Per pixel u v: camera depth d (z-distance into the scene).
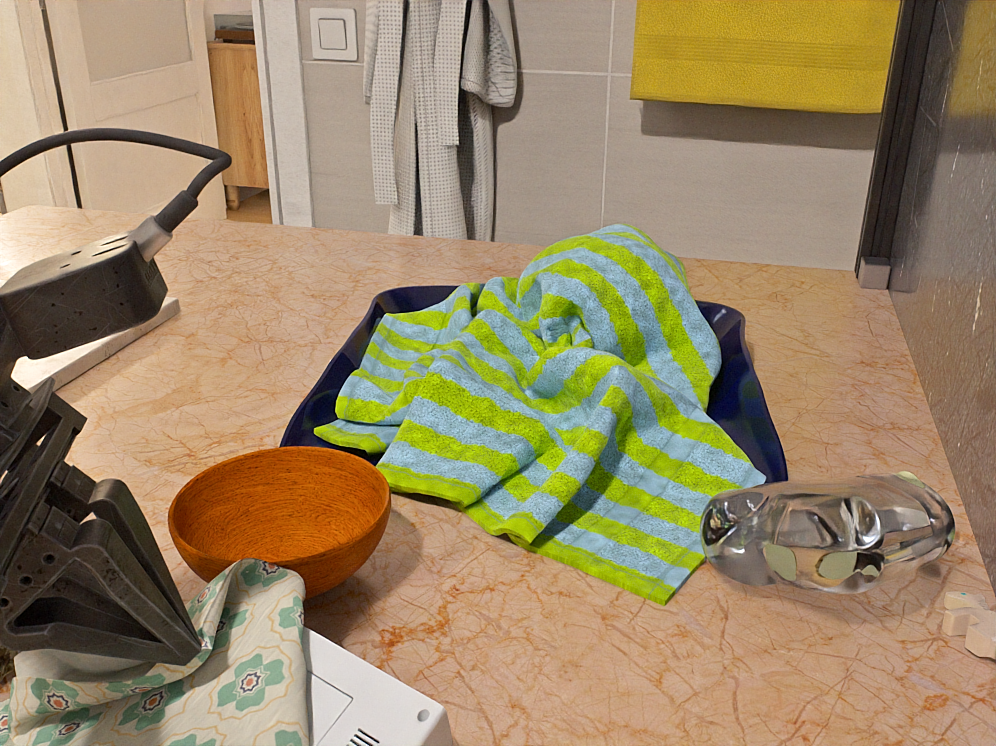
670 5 1.340
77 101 3.459
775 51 1.328
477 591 0.534
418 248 1.124
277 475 0.574
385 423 0.669
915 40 0.930
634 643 0.495
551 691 0.464
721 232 1.557
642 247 0.753
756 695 0.462
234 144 4.555
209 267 1.055
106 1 3.584
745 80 1.353
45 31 3.486
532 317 0.789
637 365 0.745
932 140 0.852
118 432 0.703
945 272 0.744
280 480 0.575
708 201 1.542
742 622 0.511
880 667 0.480
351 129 1.660
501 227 1.658
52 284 0.312
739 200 1.528
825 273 1.048
